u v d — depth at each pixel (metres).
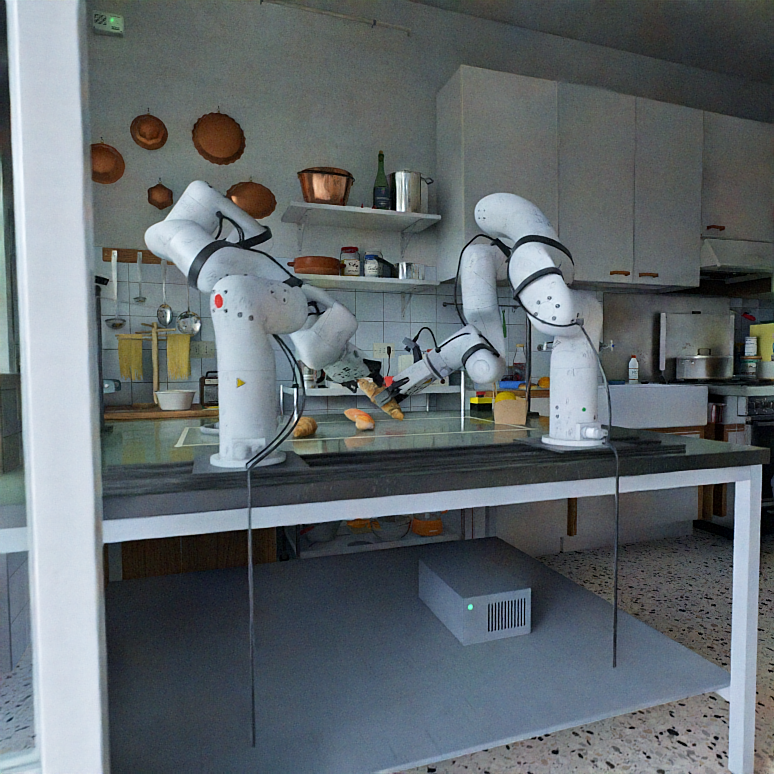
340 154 2.716
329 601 1.702
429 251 2.896
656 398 2.862
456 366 1.330
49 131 0.583
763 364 3.118
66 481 0.603
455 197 2.673
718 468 1.170
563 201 2.771
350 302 2.758
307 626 1.539
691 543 2.935
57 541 0.603
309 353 1.084
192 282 0.937
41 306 0.588
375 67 2.755
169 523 0.822
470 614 1.432
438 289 2.915
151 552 2.073
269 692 1.228
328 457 1.031
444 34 2.869
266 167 2.601
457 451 1.059
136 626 1.545
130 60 2.391
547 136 2.723
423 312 2.892
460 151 2.612
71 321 0.598
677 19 2.957
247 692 1.229
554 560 2.691
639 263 2.948
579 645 1.427
